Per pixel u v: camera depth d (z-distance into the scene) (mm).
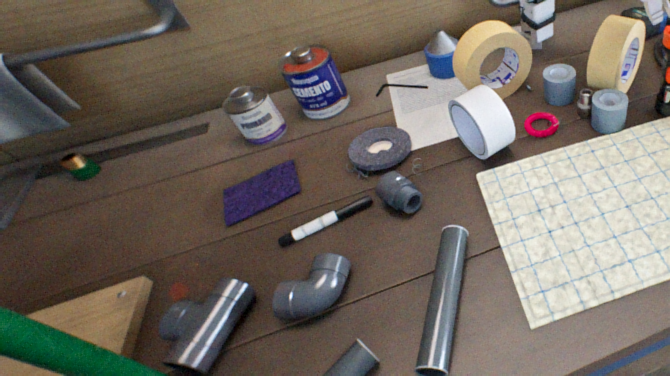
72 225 642
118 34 638
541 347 455
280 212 622
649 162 618
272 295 528
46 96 683
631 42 714
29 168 730
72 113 751
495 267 527
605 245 529
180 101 801
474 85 707
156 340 501
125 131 802
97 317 510
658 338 470
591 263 514
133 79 748
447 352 439
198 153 733
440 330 446
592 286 493
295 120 773
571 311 475
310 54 713
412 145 695
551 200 586
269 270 554
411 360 458
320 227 587
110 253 598
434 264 538
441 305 464
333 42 833
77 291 560
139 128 807
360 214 605
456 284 489
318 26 802
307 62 712
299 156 704
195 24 726
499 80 754
